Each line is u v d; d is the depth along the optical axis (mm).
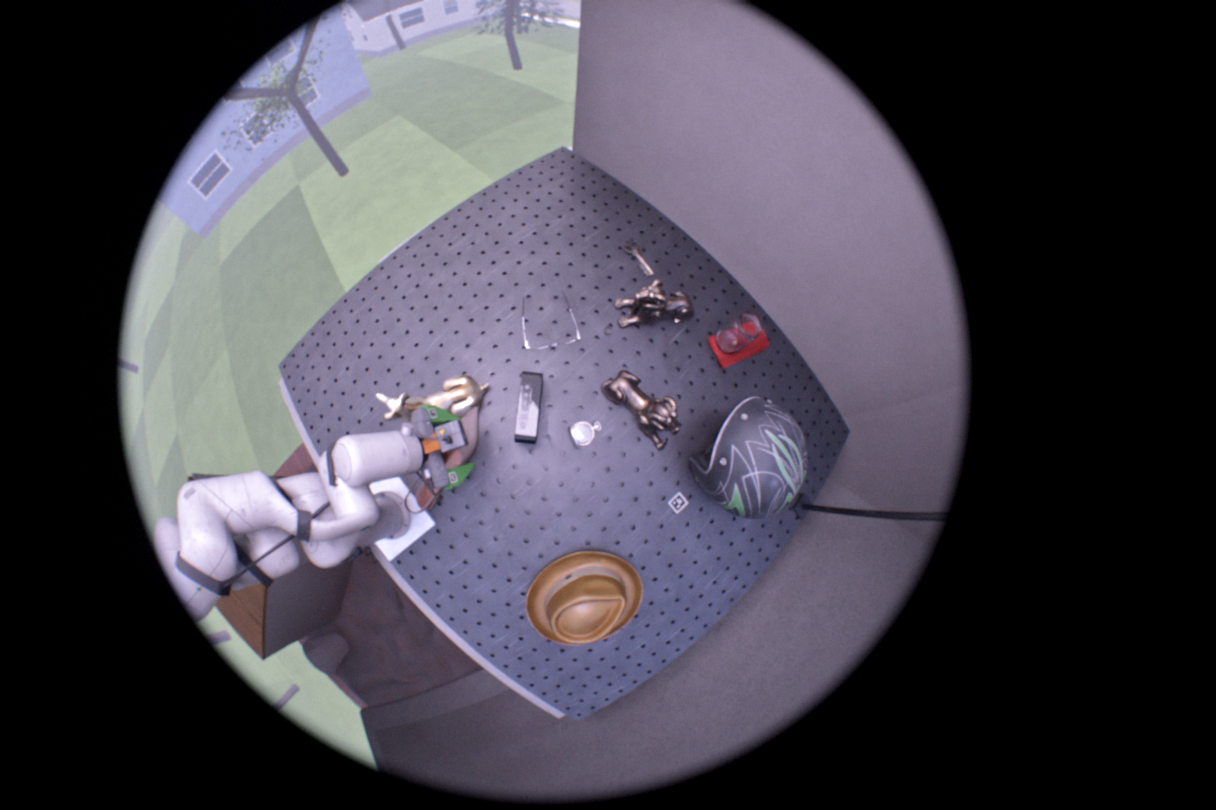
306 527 310
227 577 176
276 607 730
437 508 698
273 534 318
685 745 531
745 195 755
